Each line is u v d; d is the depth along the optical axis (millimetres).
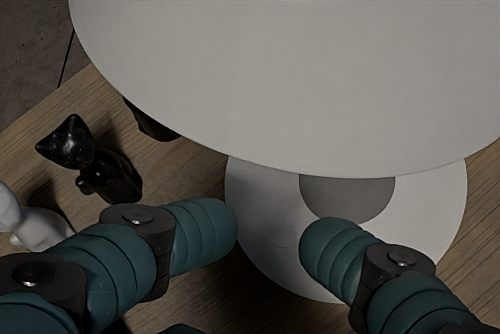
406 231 391
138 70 187
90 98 562
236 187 455
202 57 166
